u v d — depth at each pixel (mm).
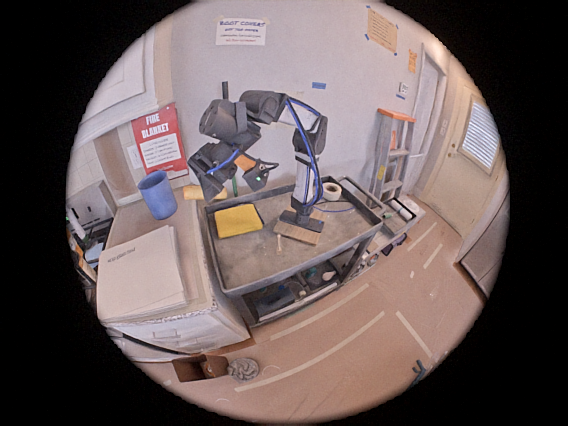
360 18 552
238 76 605
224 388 628
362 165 1372
